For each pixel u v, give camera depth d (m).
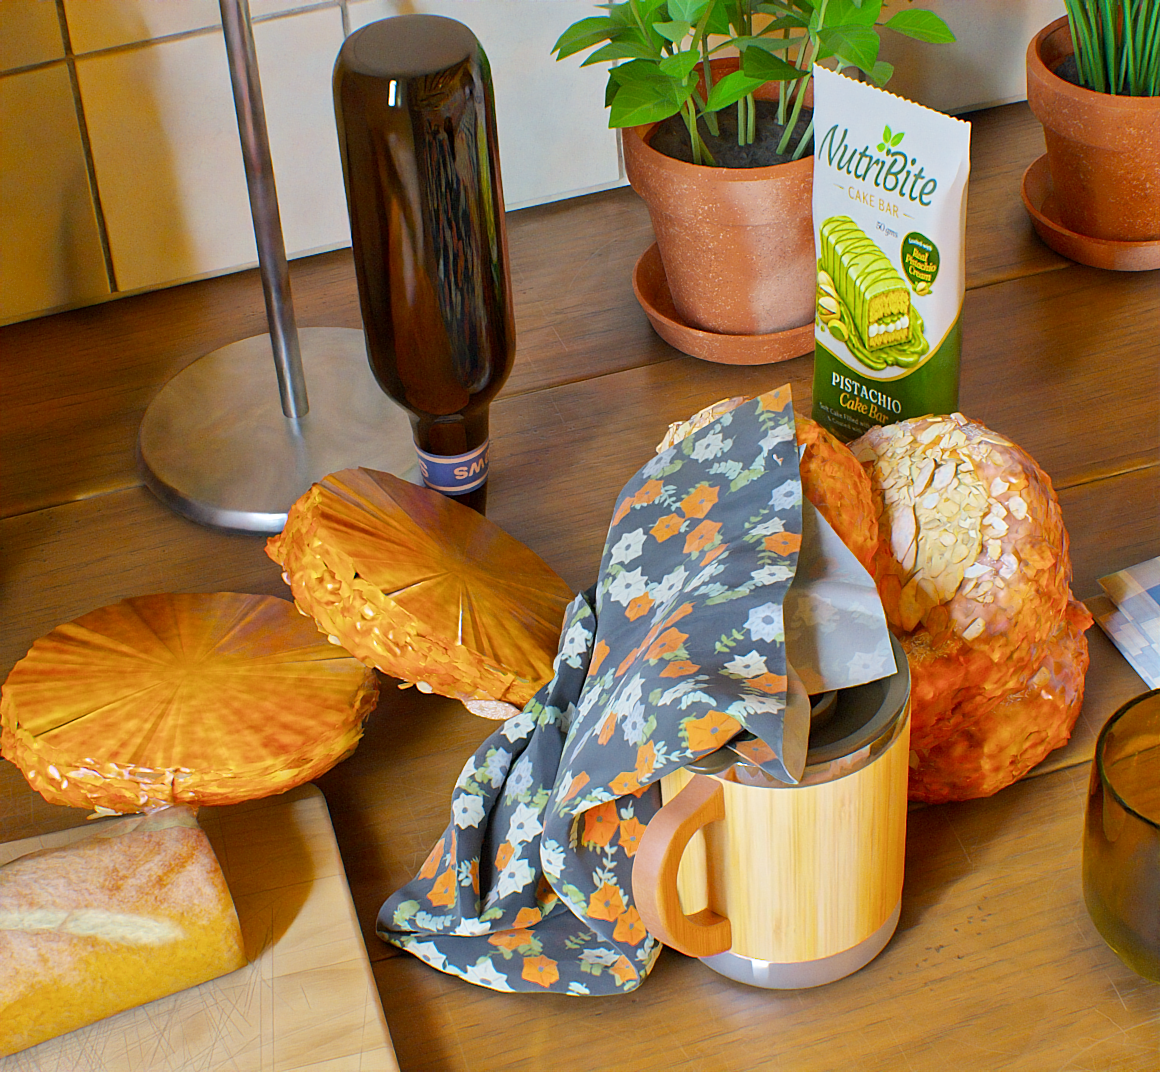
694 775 0.856
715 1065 0.889
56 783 0.926
